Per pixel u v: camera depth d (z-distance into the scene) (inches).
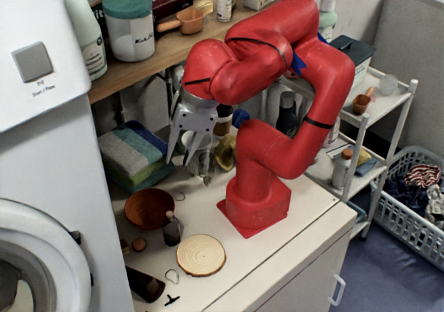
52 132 20.50
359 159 75.54
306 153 38.79
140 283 42.42
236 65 31.93
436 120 90.58
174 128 36.48
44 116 19.82
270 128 41.45
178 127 35.49
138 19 41.67
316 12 36.64
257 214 46.04
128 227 48.09
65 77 18.91
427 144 94.54
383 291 82.18
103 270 27.95
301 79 70.10
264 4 51.41
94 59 41.23
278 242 46.71
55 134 20.66
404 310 79.70
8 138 19.22
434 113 90.21
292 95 73.61
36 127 19.84
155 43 46.67
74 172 22.52
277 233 47.47
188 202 50.33
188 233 47.53
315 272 49.94
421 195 90.27
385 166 76.68
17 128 19.26
